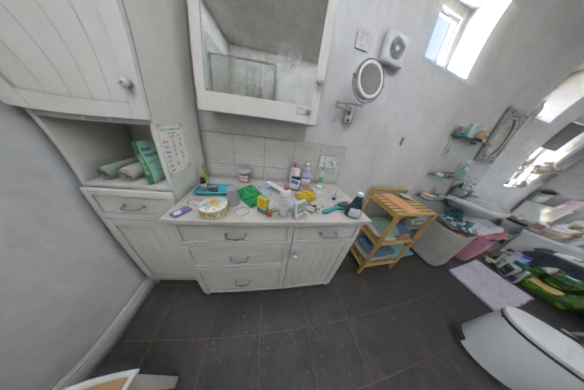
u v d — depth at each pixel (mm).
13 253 339
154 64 388
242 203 645
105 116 368
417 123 920
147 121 414
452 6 729
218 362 599
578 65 880
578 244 1552
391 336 783
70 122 413
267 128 794
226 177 886
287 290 1008
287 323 814
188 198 612
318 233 691
